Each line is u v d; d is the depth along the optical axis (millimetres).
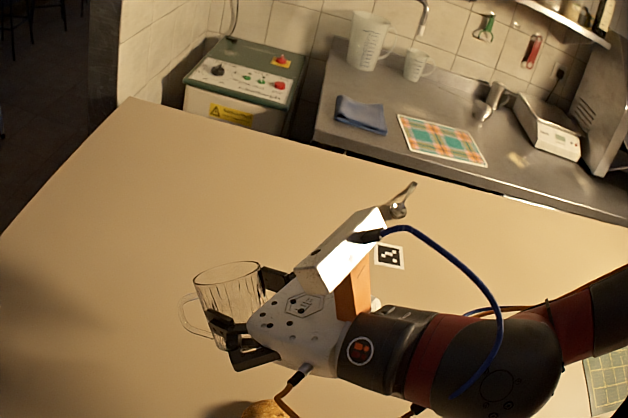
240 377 507
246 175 909
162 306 587
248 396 481
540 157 1296
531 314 296
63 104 2588
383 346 262
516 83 1625
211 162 924
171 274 645
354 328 288
